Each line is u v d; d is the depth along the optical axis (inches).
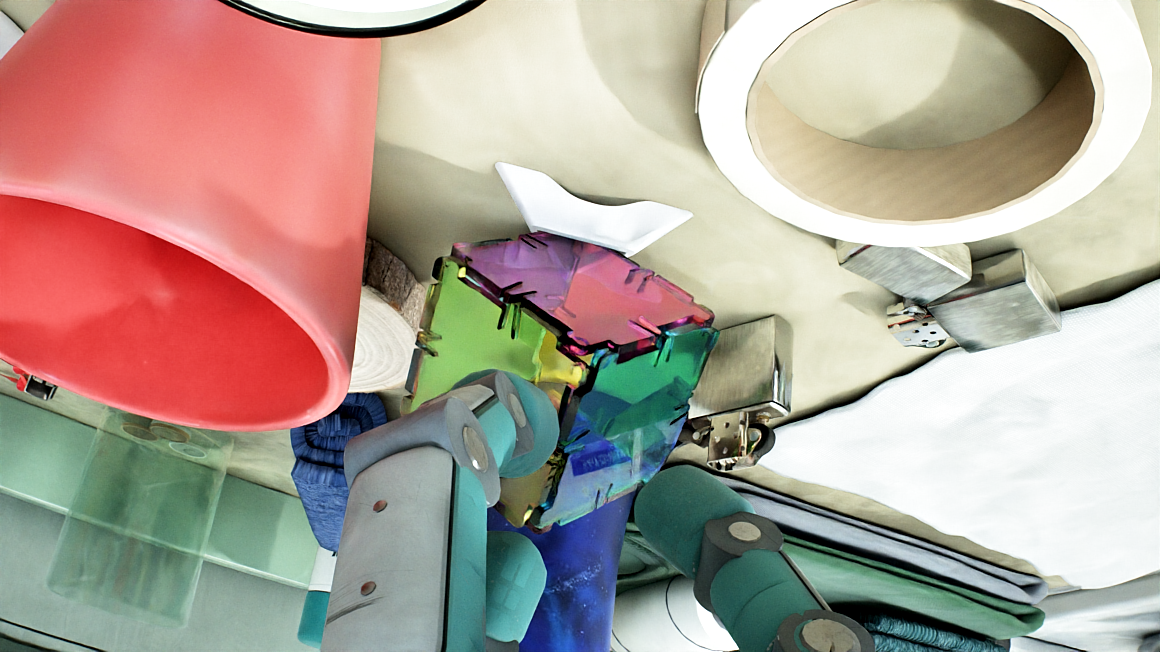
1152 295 11.22
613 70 9.52
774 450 17.40
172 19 6.91
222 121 6.62
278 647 23.90
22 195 5.75
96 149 5.98
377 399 17.56
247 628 23.65
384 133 10.89
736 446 12.70
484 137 10.74
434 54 9.64
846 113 9.58
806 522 19.53
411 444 5.29
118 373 9.16
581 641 14.35
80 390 8.96
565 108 10.13
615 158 10.77
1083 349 12.79
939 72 8.86
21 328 8.60
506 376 7.03
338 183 7.54
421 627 4.03
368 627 4.08
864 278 12.21
